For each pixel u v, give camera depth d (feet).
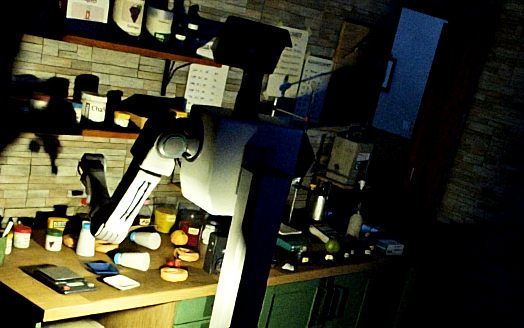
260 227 7.233
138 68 9.879
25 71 8.799
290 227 11.489
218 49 7.245
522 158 16.003
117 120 9.342
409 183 17.229
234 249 7.282
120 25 8.956
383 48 13.519
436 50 22.463
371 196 24.399
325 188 12.783
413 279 13.458
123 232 7.499
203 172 7.161
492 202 16.509
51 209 9.694
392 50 23.355
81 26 8.606
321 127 13.052
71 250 9.118
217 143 7.012
